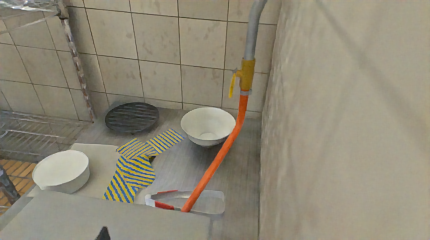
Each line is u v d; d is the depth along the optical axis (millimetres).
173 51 853
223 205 633
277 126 440
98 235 422
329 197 164
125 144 790
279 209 330
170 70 894
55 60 956
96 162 739
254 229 586
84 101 1041
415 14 103
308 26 298
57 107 1085
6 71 1024
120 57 901
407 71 102
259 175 714
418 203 88
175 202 636
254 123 919
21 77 1028
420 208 87
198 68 871
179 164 741
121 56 898
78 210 504
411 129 95
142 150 771
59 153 692
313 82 239
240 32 780
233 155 779
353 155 138
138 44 861
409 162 94
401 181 97
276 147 421
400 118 102
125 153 760
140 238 461
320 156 191
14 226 478
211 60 846
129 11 806
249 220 603
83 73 925
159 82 929
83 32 873
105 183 678
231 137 603
